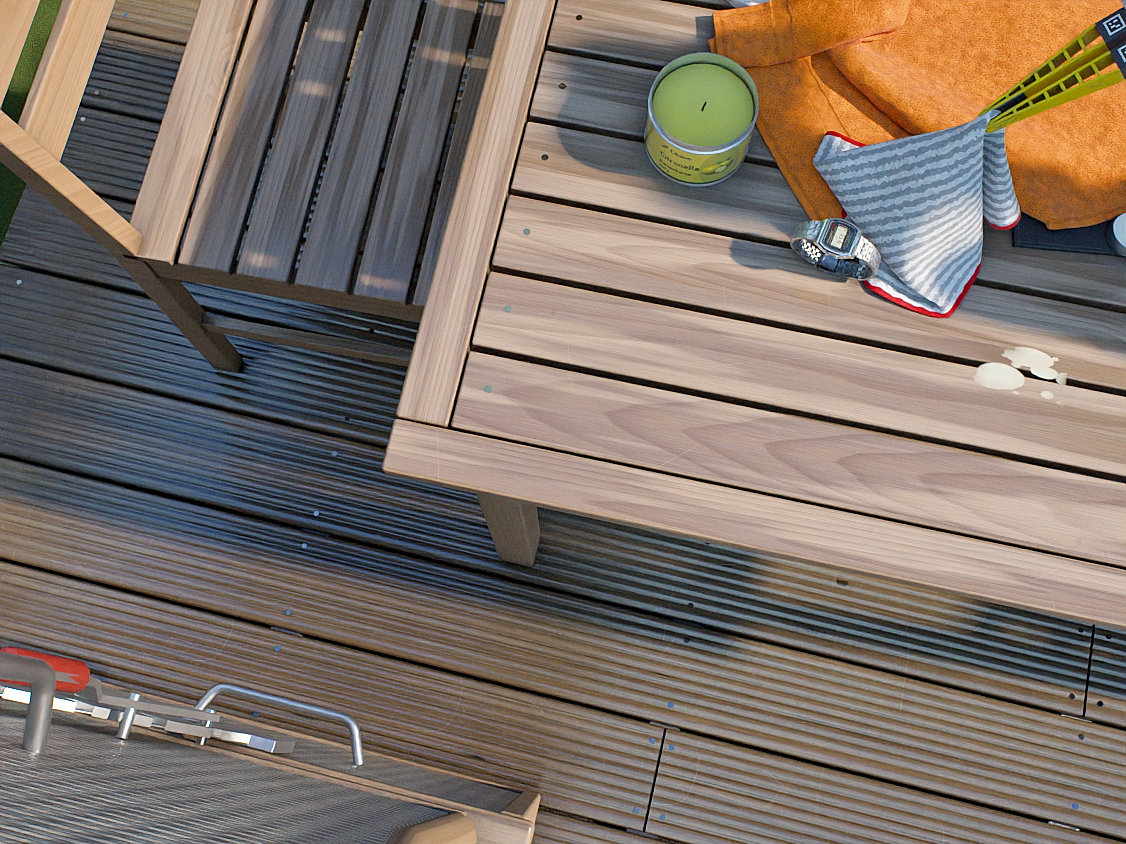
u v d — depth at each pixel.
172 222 1.379
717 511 0.983
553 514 1.728
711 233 1.071
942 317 1.028
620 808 1.612
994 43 1.103
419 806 0.984
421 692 1.657
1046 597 0.961
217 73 1.435
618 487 0.990
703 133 1.022
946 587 0.965
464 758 1.633
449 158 1.400
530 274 1.052
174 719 0.989
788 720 1.643
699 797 1.614
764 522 0.980
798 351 1.023
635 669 1.664
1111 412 1.005
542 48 1.113
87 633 1.684
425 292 1.351
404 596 1.697
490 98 1.096
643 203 1.064
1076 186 1.057
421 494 1.738
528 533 1.470
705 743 1.635
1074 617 0.964
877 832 1.600
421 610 1.690
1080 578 0.965
